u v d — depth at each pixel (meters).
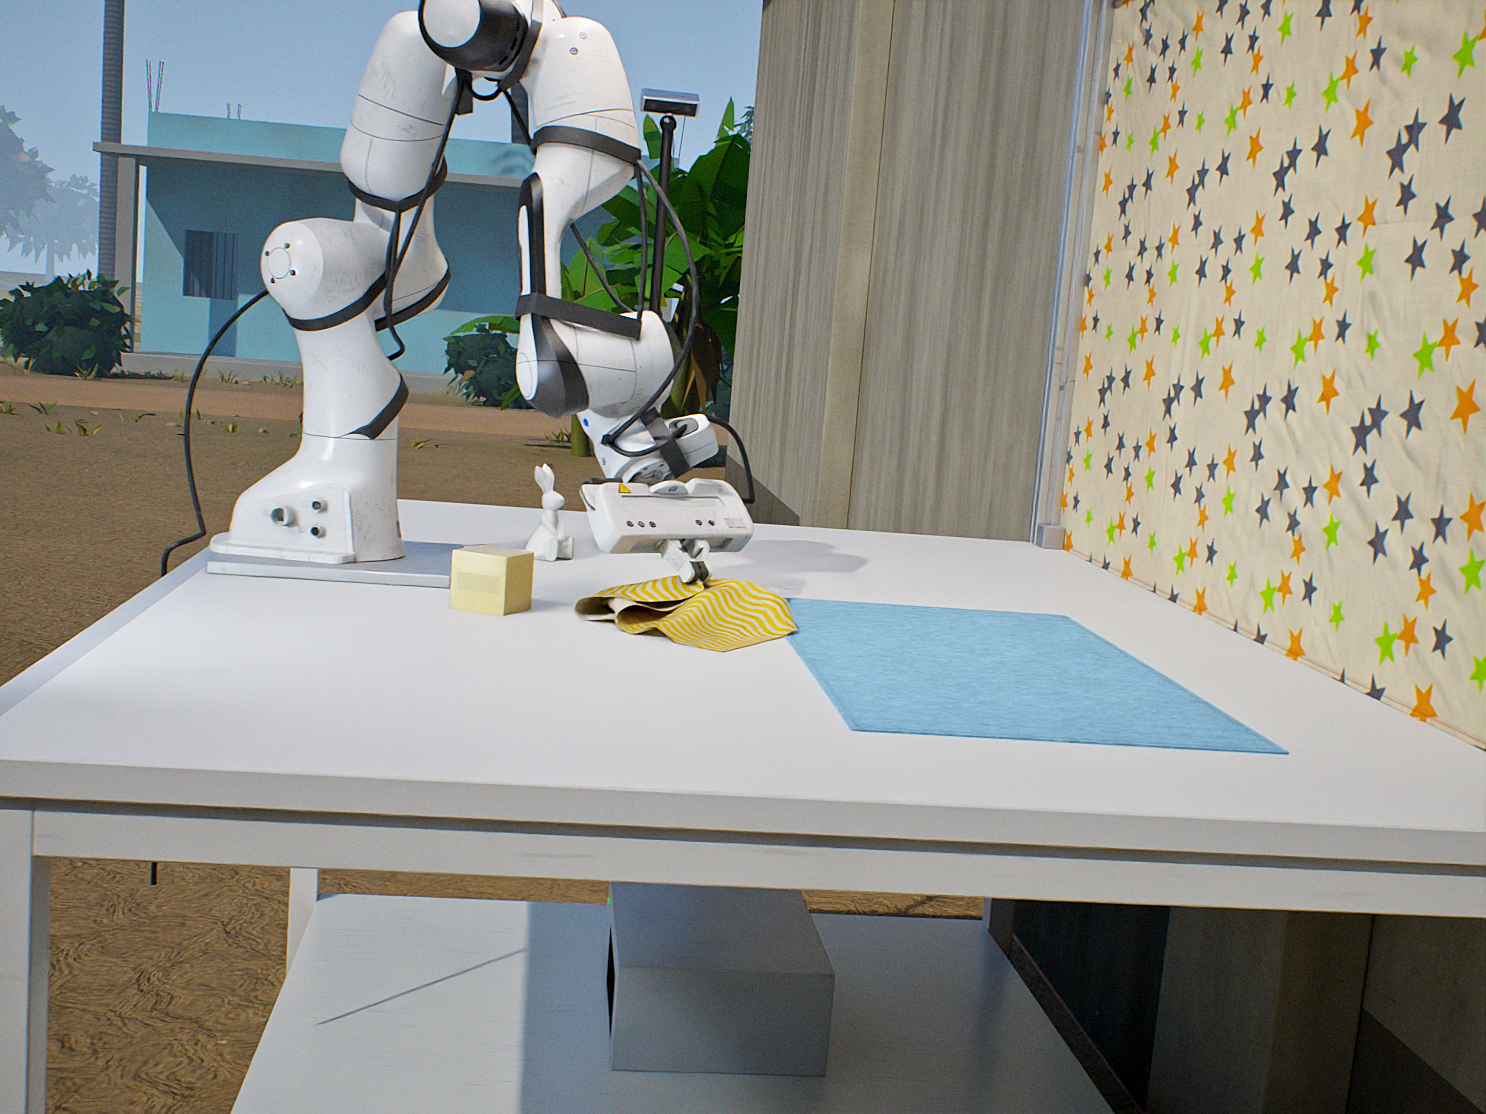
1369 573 1.745
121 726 1.223
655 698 1.453
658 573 2.163
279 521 1.953
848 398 5.796
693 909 2.443
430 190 1.942
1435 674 1.604
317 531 1.950
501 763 1.208
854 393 5.795
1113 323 2.603
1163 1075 2.398
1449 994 1.887
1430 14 1.693
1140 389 2.464
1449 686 1.578
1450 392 1.610
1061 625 2.000
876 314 5.584
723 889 2.540
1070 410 2.783
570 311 1.813
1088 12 2.700
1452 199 1.629
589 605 1.853
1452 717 1.569
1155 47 2.494
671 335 1.862
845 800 1.189
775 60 8.898
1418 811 1.282
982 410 4.120
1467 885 1.260
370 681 1.430
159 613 1.645
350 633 1.624
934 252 4.769
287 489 1.960
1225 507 2.127
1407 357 1.696
